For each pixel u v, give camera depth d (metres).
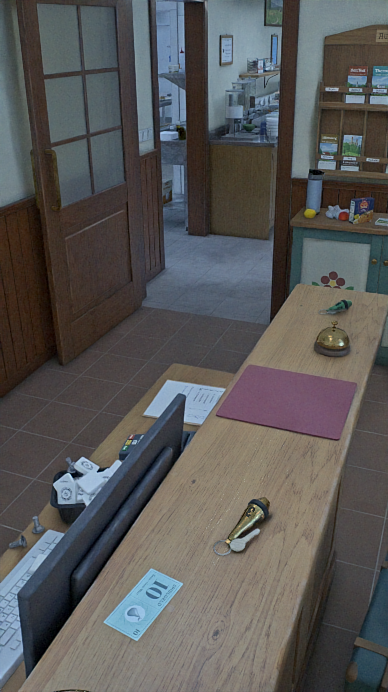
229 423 1.197
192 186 5.834
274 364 1.405
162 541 0.920
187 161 5.744
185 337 4.038
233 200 5.848
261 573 0.862
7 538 2.439
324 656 1.949
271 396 1.275
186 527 0.946
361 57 3.248
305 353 1.451
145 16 4.235
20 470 2.825
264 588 0.838
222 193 5.859
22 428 3.129
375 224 3.336
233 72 6.065
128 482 0.954
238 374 1.367
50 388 3.481
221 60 5.663
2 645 1.117
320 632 2.031
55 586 0.790
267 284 4.861
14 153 3.191
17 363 3.487
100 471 1.500
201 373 2.065
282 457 1.098
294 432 1.166
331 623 2.062
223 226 6.002
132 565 0.878
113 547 0.916
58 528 1.423
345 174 3.488
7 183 3.179
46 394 3.423
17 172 3.240
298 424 1.183
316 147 3.490
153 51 4.386
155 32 4.365
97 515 0.866
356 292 1.784
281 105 3.522
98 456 1.667
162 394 1.940
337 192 3.623
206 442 1.142
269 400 1.261
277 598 0.822
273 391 1.292
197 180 5.789
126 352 3.861
